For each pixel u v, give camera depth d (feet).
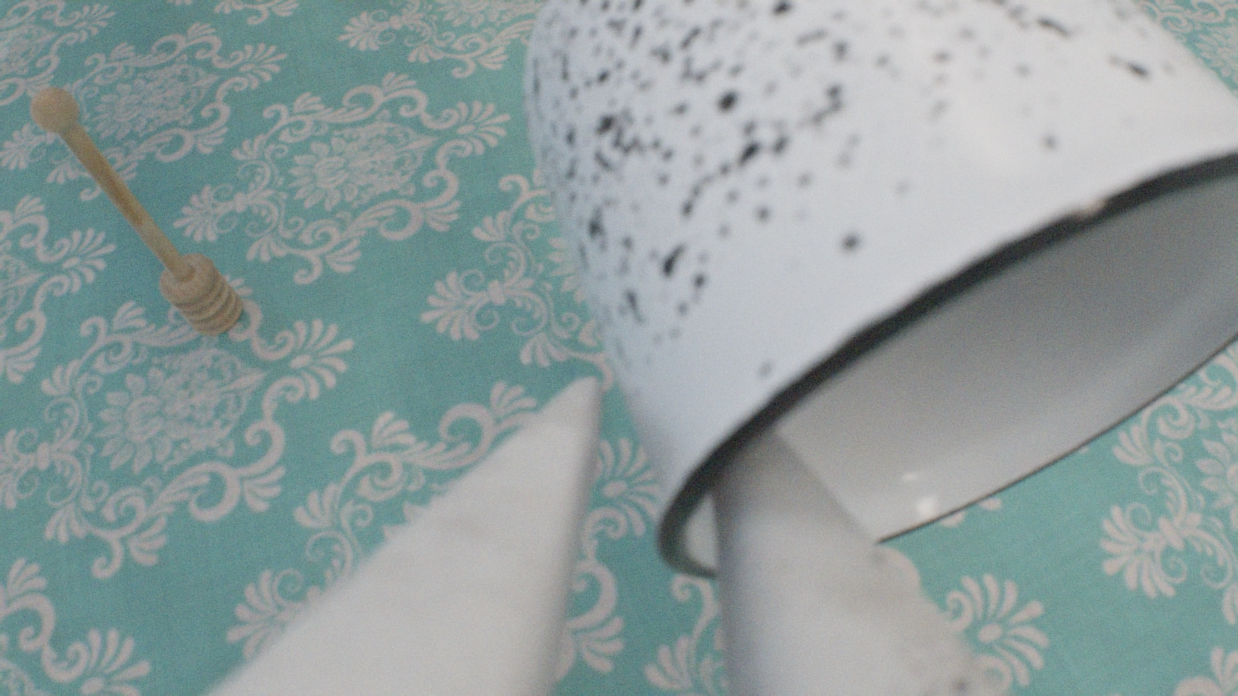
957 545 0.771
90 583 0.747
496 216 0.982
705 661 0.718
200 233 0.974
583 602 0.746
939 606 0.741
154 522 0.781
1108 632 0.725
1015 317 0.432
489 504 0.225
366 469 0.813
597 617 0.739
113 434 0.831
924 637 0.182
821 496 0.250
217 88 1.114
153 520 0.782
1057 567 0.759
